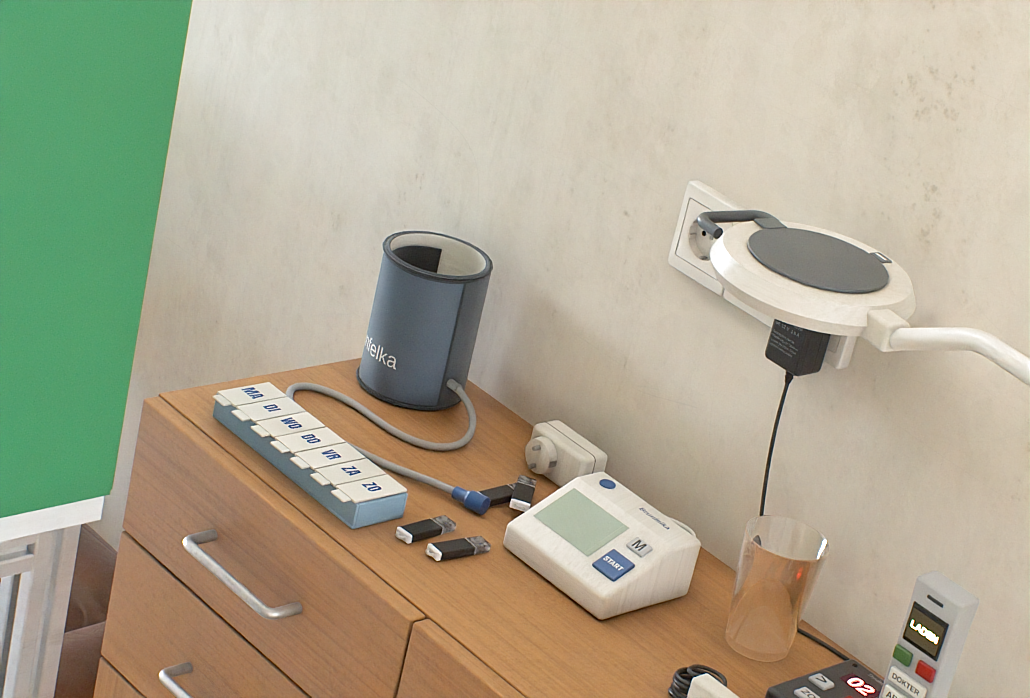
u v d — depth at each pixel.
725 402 2.200
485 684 1.962
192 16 2.703
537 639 2.035
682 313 2.223
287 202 2.624
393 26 2.460
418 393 2.354
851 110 2.051
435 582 2.080
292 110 2.596
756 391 2.171
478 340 2.430
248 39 2.635
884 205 2.039
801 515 2.152
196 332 2.778
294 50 2.580
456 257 2.397
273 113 2.621
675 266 2.205
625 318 2.277
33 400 1.786
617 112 2.249
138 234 1.784
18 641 1.914
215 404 2.251
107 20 1.679
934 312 2.016
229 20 2.655
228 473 2.179
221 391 2.245
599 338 2.306
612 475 2.318
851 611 2.125
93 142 1.718
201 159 2.726
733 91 2.143
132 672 2.337
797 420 2.140
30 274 1.732
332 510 2.145
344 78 2.527
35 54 1.650
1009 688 2.012
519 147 2.350
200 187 2.735
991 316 1.975
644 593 2.104
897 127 2.018
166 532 2.263
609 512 2.146
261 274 2.675
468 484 2.251
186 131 2.740
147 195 1.774
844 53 2.048
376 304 2.351
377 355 2.355
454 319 2.329
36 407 1.791
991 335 1.811
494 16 2.351
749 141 2.137
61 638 1.939
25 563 1.876
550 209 2.330
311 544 2.105
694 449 2.235
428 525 2.148
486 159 2.386
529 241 2.358
